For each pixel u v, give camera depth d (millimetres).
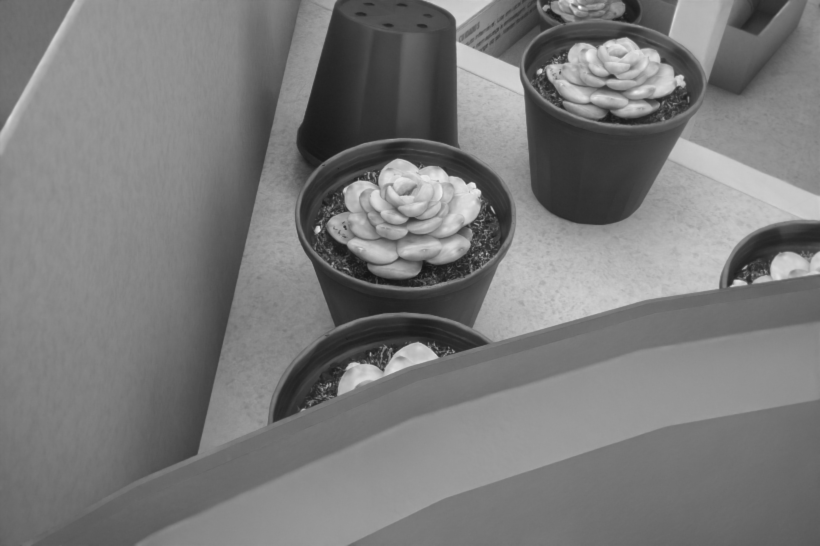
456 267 353
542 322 414
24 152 194
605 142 405
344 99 431
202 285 358
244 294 422
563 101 418
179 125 316
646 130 397
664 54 449
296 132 507
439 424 138
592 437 141
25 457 200
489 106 528
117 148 253
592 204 445
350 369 301
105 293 247
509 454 138
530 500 141
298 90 534
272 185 475
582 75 413
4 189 185
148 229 284
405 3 458
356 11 435
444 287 328
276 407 291
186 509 123
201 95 345
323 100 441
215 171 373
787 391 148
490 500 138
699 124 765
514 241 451
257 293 423
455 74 447
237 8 404
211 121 363
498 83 544
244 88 427
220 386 385
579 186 436
